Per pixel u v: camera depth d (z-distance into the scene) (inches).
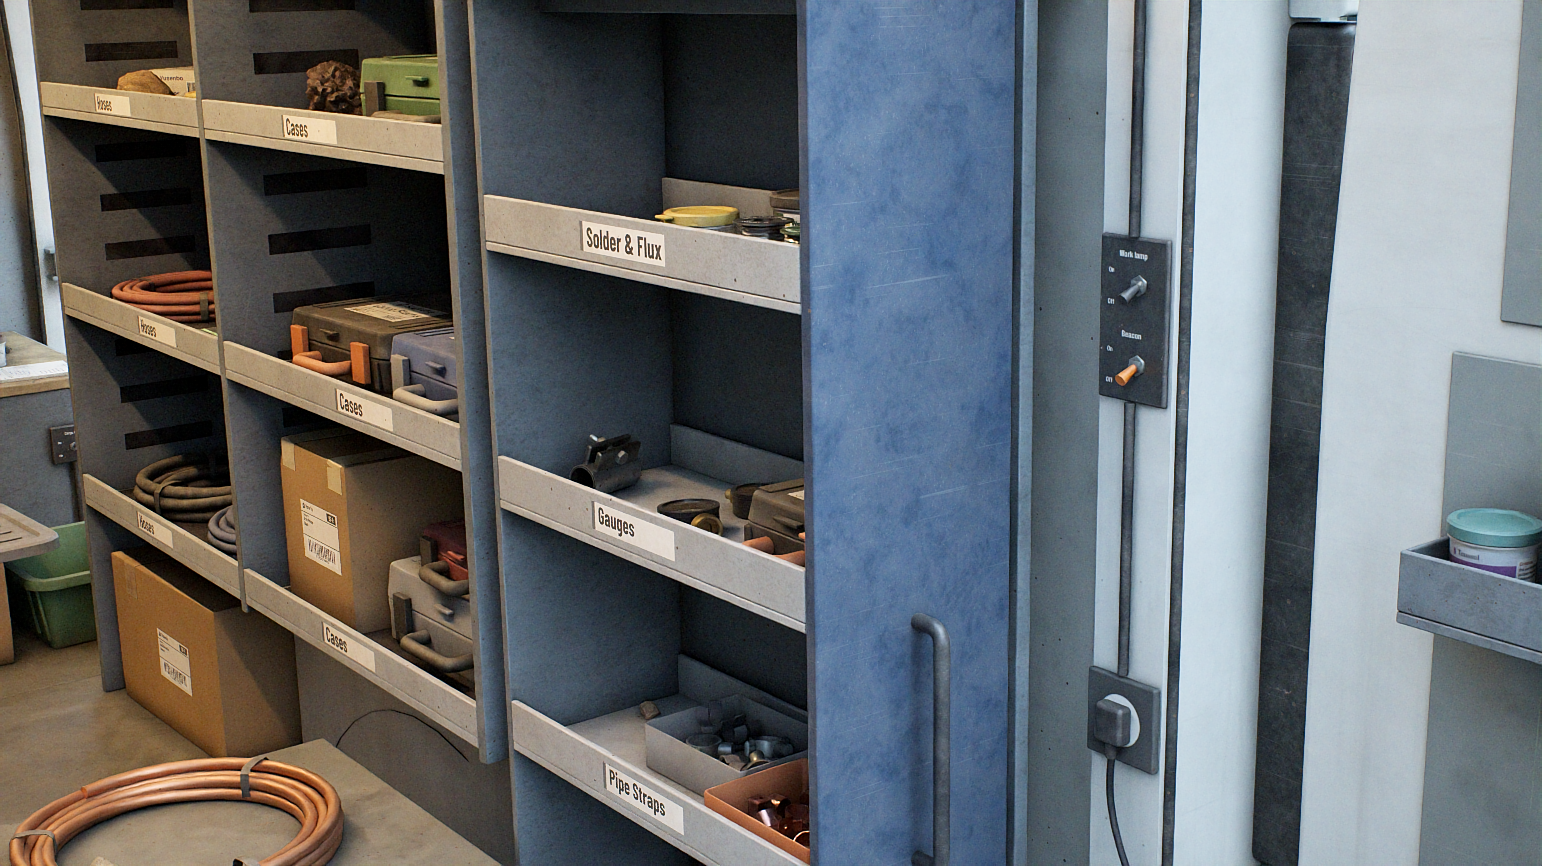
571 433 85.04
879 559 67.44
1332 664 65.97
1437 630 57.52
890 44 63.57
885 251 65.06
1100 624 70.30
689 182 83.90
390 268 111.71
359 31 107.92
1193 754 70.13
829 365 64.42
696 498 78.64
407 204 111.65
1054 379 75.17
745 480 84.10
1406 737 63.99
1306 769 67.65
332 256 109.33
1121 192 66.12
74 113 120.32
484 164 79.98
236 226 105.51
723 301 84.62
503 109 80.07
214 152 104.00
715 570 70.62
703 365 86.68
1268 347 68.60
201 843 89.75
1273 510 69.99
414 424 88.46
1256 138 66.13
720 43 81.75
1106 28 69.29
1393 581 63.41
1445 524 61.28
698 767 79.55
